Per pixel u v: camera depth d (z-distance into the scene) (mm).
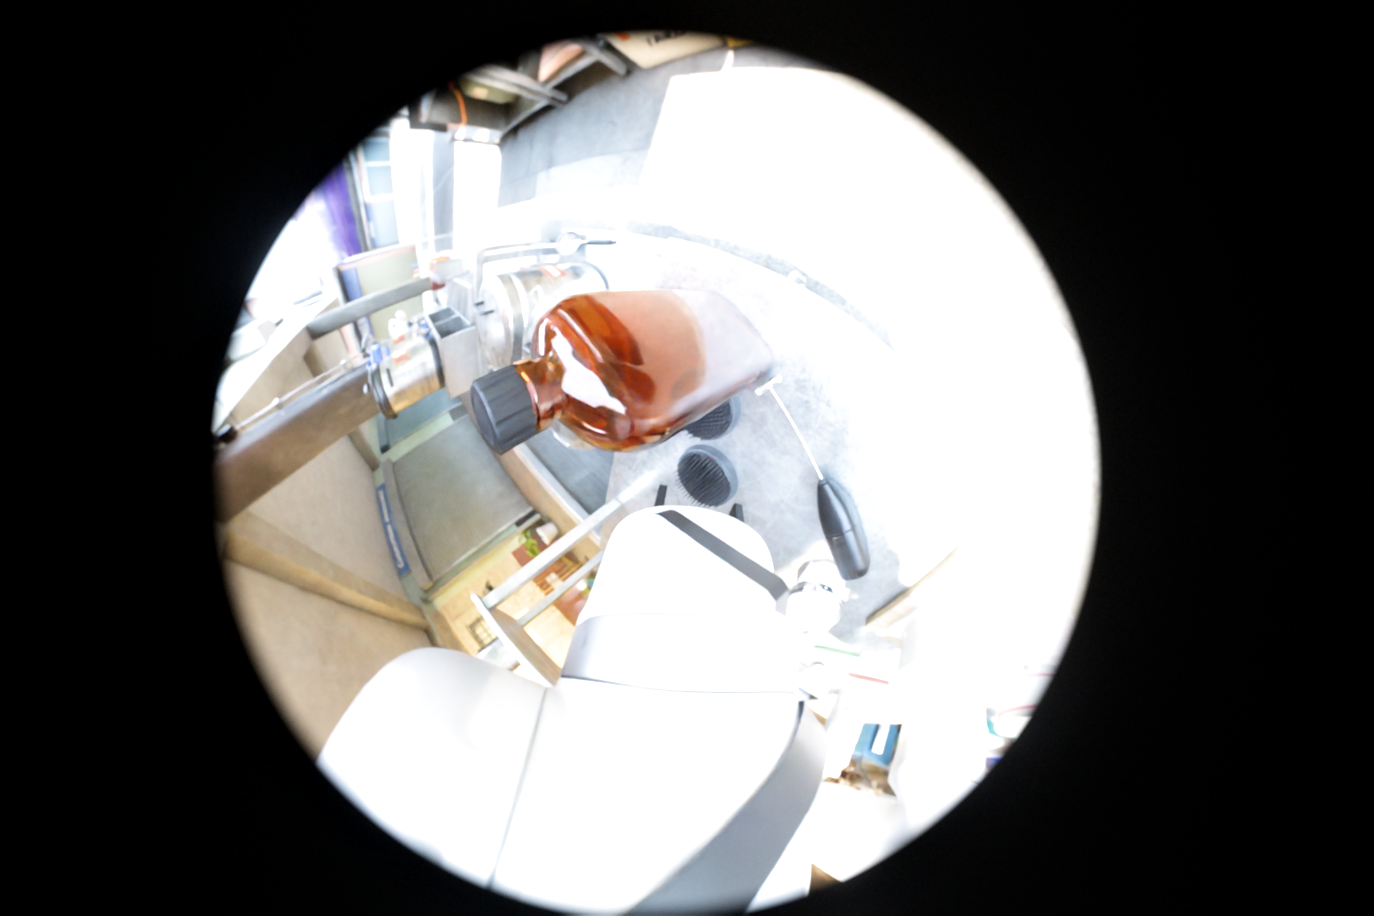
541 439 878
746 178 482
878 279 462
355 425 899
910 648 138
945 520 133
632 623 57
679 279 208
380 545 2827
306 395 556
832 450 203
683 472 329
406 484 4085
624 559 90
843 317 138
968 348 337
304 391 1362
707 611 57
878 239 372
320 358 1645
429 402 5664
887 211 287
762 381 219
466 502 4420
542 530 4139
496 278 465
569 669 55
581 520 697
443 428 5251
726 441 281
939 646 104
